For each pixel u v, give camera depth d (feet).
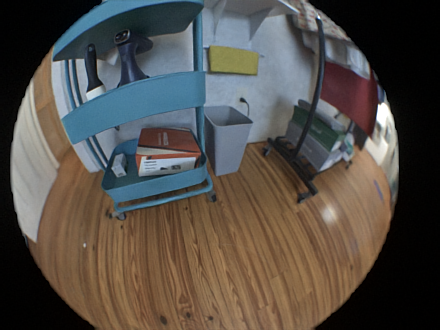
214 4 0.553
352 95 0.741
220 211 1.672
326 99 1.542
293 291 0.659
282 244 1.224
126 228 1.417
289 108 2.388
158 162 1.299
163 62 1.340
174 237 1.397
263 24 0.899
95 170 2.227
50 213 1.101
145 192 1.273
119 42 0.424
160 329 0.359
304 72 1.653
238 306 0.696
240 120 1.820
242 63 1.399
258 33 1.083
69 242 0.911
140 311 0.539
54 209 1.240
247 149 2.700
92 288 0.511
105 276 0.788
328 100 1.498
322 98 1.641
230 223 1.535
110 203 1.689
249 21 0.881
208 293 0.868
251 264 1.104
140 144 1.306
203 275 1.045
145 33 0.639
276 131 2.843
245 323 0.461
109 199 1.745
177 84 0.679
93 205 1.607
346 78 0.672
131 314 0.446
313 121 1.304
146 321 0.423
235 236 1.398
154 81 0.613
